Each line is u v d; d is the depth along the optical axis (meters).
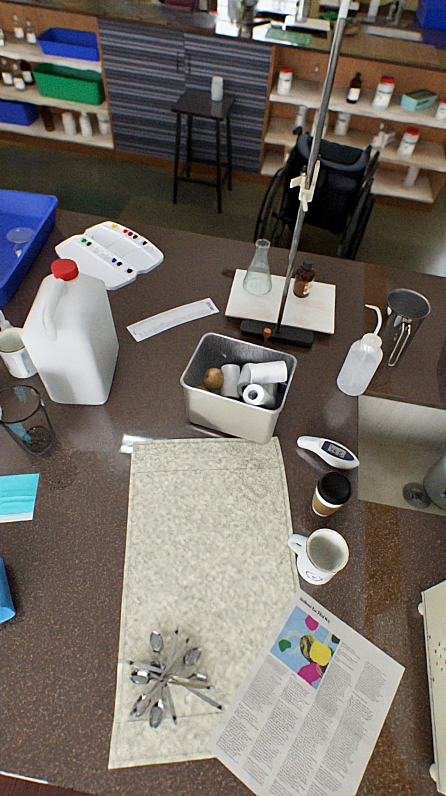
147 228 1.396
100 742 0.632
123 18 2.693
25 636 0.702
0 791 0.794
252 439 0.934
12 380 0.999
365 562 0.819
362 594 0.785
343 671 0.710
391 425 1.175
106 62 2.909
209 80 2.891
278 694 0.681
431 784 0.635
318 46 2.679
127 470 0.890
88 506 0.838
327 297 1.223
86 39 3.115
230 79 2.866
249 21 2.837
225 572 0.783
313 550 0.817
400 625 0.759
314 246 2.957
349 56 2.653
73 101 3.193
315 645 0.727
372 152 3.124
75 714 0.649
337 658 0.720
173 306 1.191
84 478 0.872
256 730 0.652
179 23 2.718
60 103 3.174
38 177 3.182
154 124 3.174
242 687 0.682
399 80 3.044
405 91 3.089
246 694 0.677
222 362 1.005
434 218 3.307
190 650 0.701
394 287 1.322
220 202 3.031
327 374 1.091
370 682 0.704
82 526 0.815
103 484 0.868
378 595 0.786
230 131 2.949
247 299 1.190
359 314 1.235
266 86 2.864
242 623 0.736
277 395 1.029
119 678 0.676
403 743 0.661
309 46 2.664
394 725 0.673
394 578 0.806
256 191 3.323
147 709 0.650
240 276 1.246
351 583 0.794
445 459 1.085
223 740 0.641
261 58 2.746
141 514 0.834
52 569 0.766
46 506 0.832
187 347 1.105
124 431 0.944
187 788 0.610
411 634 0.752
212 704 0.660
